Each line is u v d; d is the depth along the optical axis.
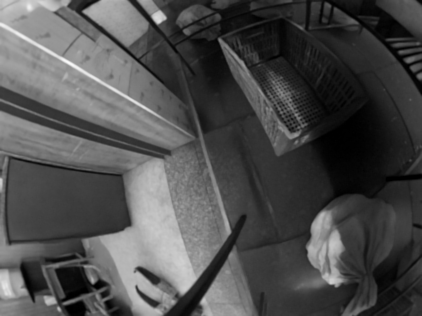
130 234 0.799
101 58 0.253
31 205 0.244
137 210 0.809
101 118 0.360
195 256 0.597
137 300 0.652
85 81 0.220
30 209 0.230
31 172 0.294
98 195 0.675
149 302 0.559
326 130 0.431
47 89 0.163
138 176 0.860
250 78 0.404
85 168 0.630
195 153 0.724
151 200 0.777
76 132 0.327
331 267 0.218
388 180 0.275
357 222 0.230
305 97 0.550
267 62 0.665
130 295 0.690
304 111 0.543
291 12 0.616
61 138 0.334
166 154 0.735
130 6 1.047
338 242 0.247
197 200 0.665
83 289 0.708
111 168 0.772
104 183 0.754
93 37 0.221
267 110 0.403
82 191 0.577
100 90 0.268
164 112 0.517
